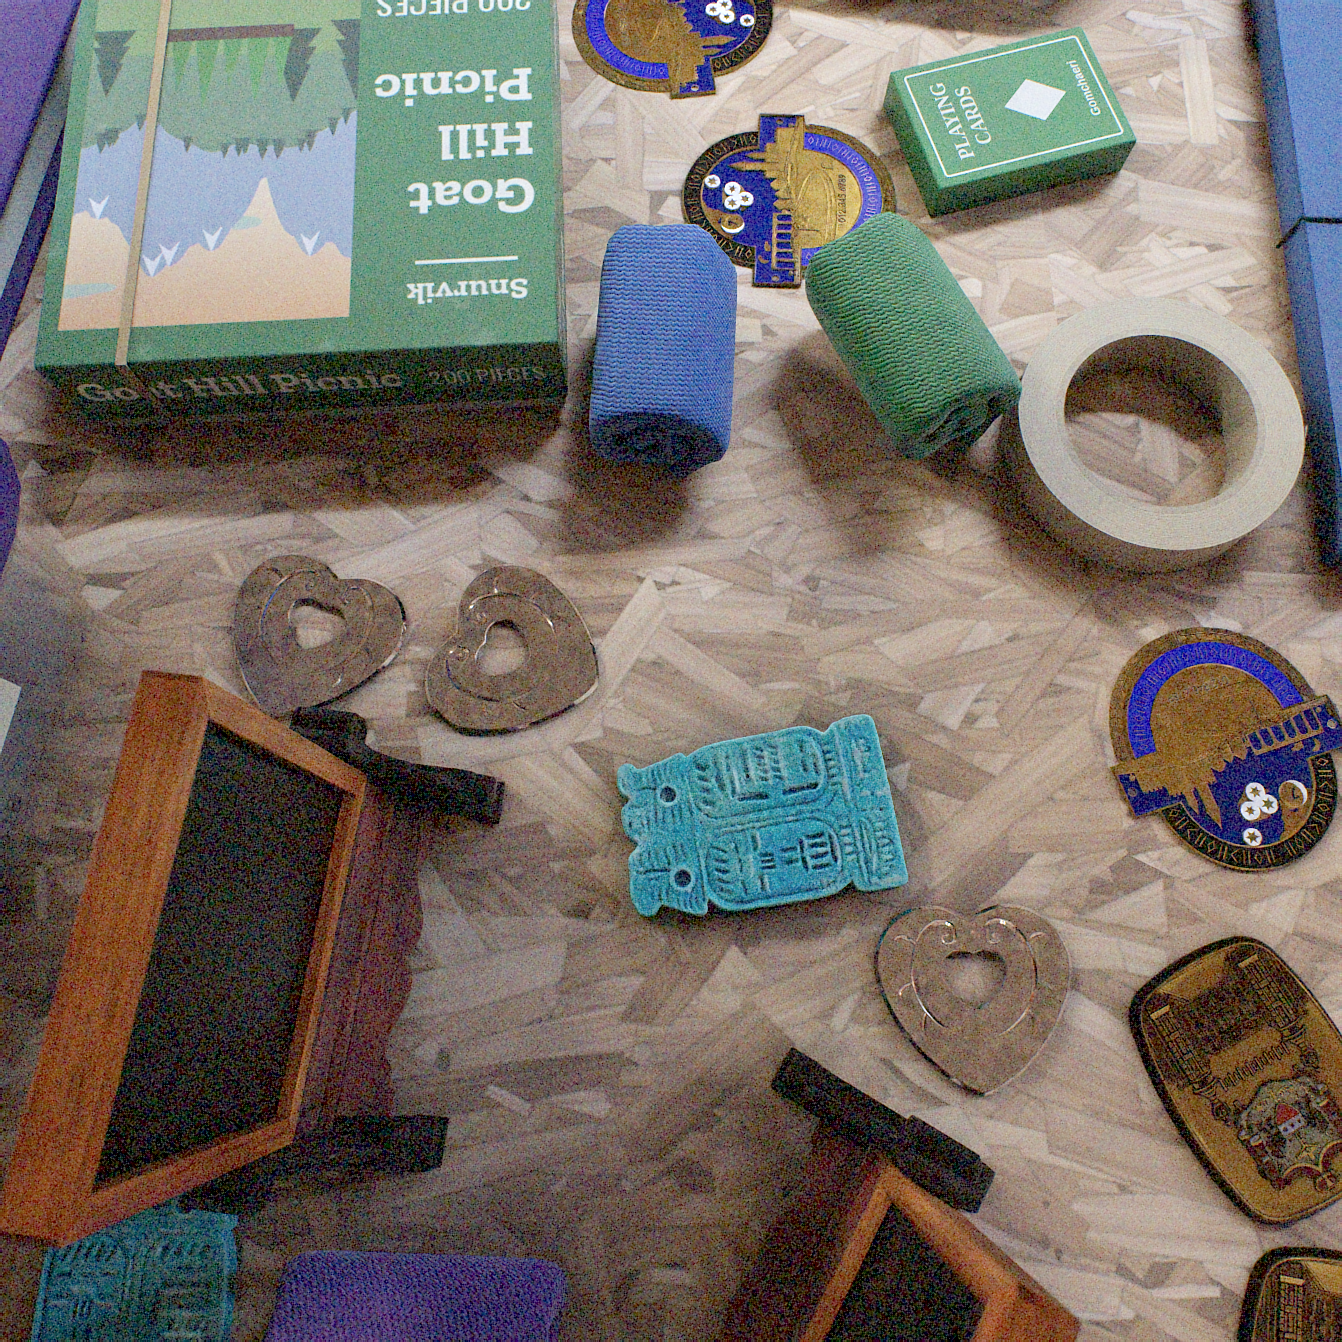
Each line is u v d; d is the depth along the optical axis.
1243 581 0.429
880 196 0.479
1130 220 0.476
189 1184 0.246
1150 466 0.443
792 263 0.471
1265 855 0.397
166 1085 0.239
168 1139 0.243
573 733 0.414
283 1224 0.367
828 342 0.460
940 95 0.472
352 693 0.418
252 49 0.444
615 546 0.435
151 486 0.444
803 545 0.435
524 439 0.449
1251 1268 0.361
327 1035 0.339
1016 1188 0.368
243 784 0.260
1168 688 0.416
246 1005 0.278
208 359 0.404
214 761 0.243
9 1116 0.377
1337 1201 0.366
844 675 0.419
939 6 0.510
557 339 0.406
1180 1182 0.368
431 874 0.399
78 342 0.406
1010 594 0.428
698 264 0.411
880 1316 0.261
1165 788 0.405
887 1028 0.383
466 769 0.410
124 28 0.447
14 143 0.456
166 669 0.422
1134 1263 0.362
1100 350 0.434
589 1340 0.357
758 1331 0.337
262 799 0.272
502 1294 0.322
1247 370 0.427
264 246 0.417
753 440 0.448
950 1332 0.215
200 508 0.441
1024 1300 0.190
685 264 0.409
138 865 0.213
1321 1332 0.352
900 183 0.483
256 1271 0.363
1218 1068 0.375
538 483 0.443
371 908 0.365
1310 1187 0.364
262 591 0.428
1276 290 0.466
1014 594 0.428
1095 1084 0.377
